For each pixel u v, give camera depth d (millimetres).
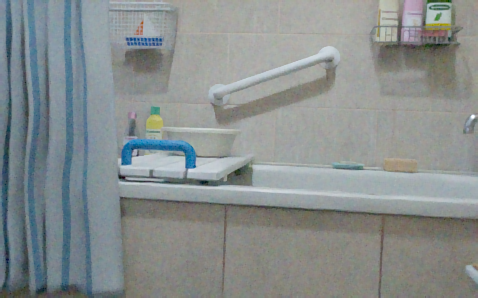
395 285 1003
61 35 1035
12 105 1020
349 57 1668
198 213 1054
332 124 1683
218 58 1729
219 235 1049
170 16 1652
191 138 1420
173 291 1068
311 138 1695
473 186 1507
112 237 1050
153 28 1703
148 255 1073
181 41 1745
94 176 1021
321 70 1682
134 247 1076
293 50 1692
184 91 1750
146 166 1077
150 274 1074
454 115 1628
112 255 1050
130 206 1074
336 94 1678
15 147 1038
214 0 1724
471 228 978
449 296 989
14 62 1024
